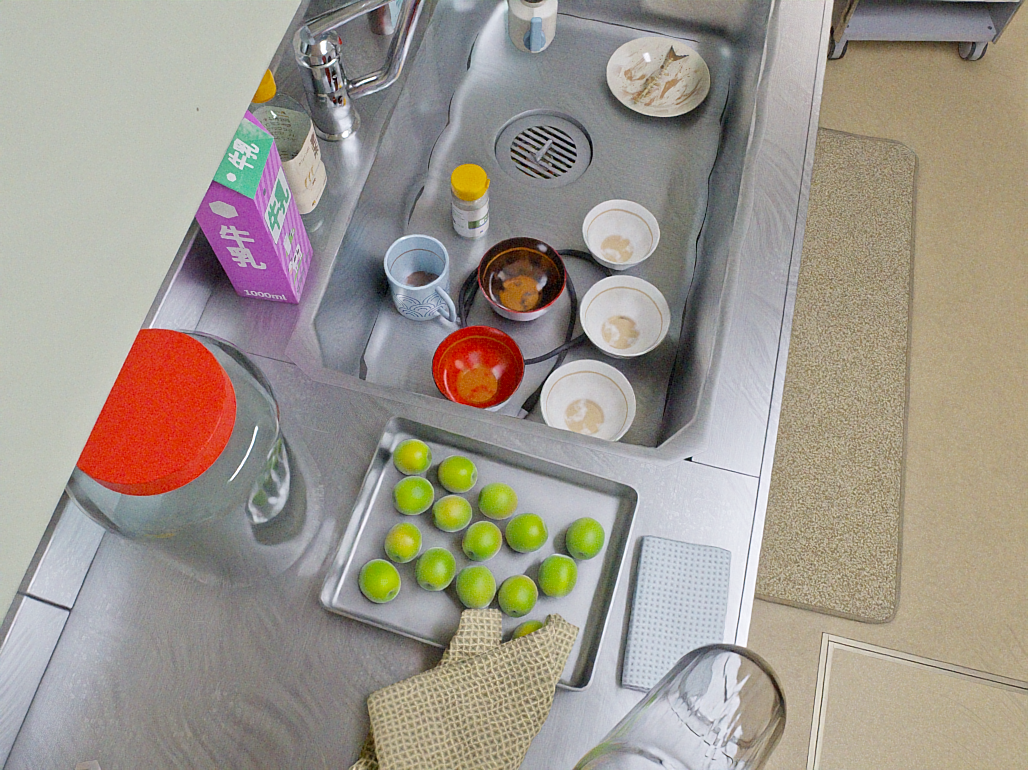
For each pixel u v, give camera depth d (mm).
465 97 1293
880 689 1595
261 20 155
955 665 1614
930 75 2208
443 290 1070
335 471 864
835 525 1715
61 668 782
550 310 1151
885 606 1650
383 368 1112
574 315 1140
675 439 883
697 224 1204
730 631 807
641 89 1301
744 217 995
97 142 116
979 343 1893
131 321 136
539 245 1121
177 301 870
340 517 845
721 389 907
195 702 773
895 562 1683
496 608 809
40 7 99
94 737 759
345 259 989
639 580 811
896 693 1593
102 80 114
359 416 888
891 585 1666
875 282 1942
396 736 730
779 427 1797
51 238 112
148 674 782
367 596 787
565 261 1182
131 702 772
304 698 777
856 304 1919
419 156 1189
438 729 739
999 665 1615
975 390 1847
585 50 1338
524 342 1131
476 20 1327
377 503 847
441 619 804
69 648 790
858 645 1627
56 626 783
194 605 808
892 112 2154
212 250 919
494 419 889
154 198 134
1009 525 1727
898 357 1866
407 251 1113
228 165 754
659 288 1167
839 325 1897
